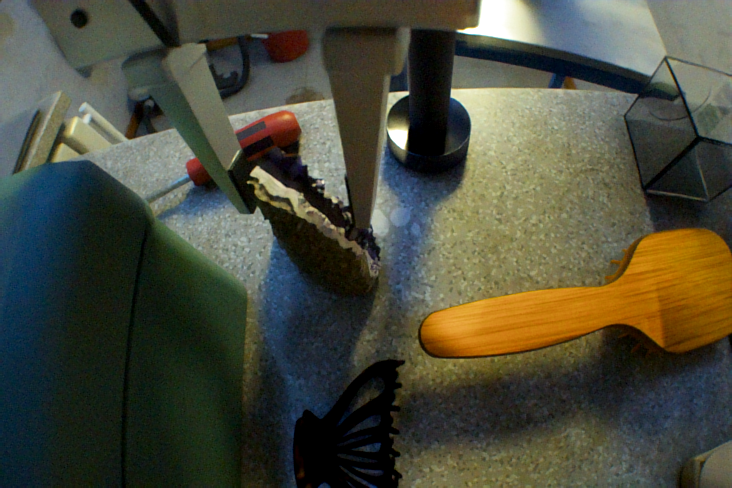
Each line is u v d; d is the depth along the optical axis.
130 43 0.083
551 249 0.223
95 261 0.101
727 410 0.159
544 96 0.262
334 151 0.275
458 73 1.385
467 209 0.242
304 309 0.239
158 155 0.311
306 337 0.233
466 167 0.252
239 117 0.306
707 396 0.167
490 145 0.255
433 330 0.182
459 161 0.252
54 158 0.431
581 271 0.215
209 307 0.186
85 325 0.095
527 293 0.179
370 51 0.082
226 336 0.205
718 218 0.202
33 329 0.079
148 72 0.099
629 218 0.219
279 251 0.256
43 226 0.088
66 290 0.089
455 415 0.202
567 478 0.175
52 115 0.403
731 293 0.150
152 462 0.121
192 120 0.120
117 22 0.077
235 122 0.305
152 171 0.306
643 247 0.173
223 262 0.261
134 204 0.124
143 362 0.126
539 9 0.378
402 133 0.247
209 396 0.178
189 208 0.283
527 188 0.240
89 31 0.080
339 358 0.225
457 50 0.412
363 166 0.126
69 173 0.097
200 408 0.167
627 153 0.234
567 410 0.189
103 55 0.088
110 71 1.394
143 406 0.122
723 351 0.173
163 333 0.142
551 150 0.246
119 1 0.071
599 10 0.366
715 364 0.172
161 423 0.132
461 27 0.067
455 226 0.240
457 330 0.180
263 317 0.242
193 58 0.108
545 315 0.173
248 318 0.243
